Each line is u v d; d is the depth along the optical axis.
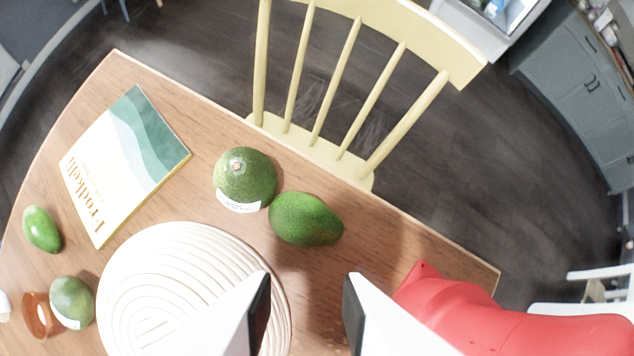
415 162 1.148
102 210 0.263
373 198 0.311
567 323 0.069
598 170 1.299
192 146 0.313
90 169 0.277
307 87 1.225
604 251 1.075
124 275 0.187
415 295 0.232
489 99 1.345
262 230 0.288
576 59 0.892
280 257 0.280
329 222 0.251
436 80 0.351
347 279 0.084
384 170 1.122
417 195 1.098
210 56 1.251
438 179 1.132
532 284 0.982
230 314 0.055
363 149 1.145
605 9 0.438
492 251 1.036
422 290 0.232
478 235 1.058
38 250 0.237
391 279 0.280
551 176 1.225
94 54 1.232
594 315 0.053
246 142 0.320
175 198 0.290
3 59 0.743
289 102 0.549
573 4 0.643
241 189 0.222
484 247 1.040
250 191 0.227
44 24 1.022
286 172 0.312
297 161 0.317
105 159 0.284
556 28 0.878
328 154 0.632
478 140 1.230
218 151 0.313
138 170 0.284
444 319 0.185
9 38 0.740
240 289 0.072
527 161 1.232
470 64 0.289
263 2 0.370
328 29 1.375
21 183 0.914
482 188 1.139
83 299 0.195
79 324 0.181
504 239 1.060
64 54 1.231
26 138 1.004
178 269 0.199
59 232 0.254
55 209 0.263
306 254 0.284
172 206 0.287
